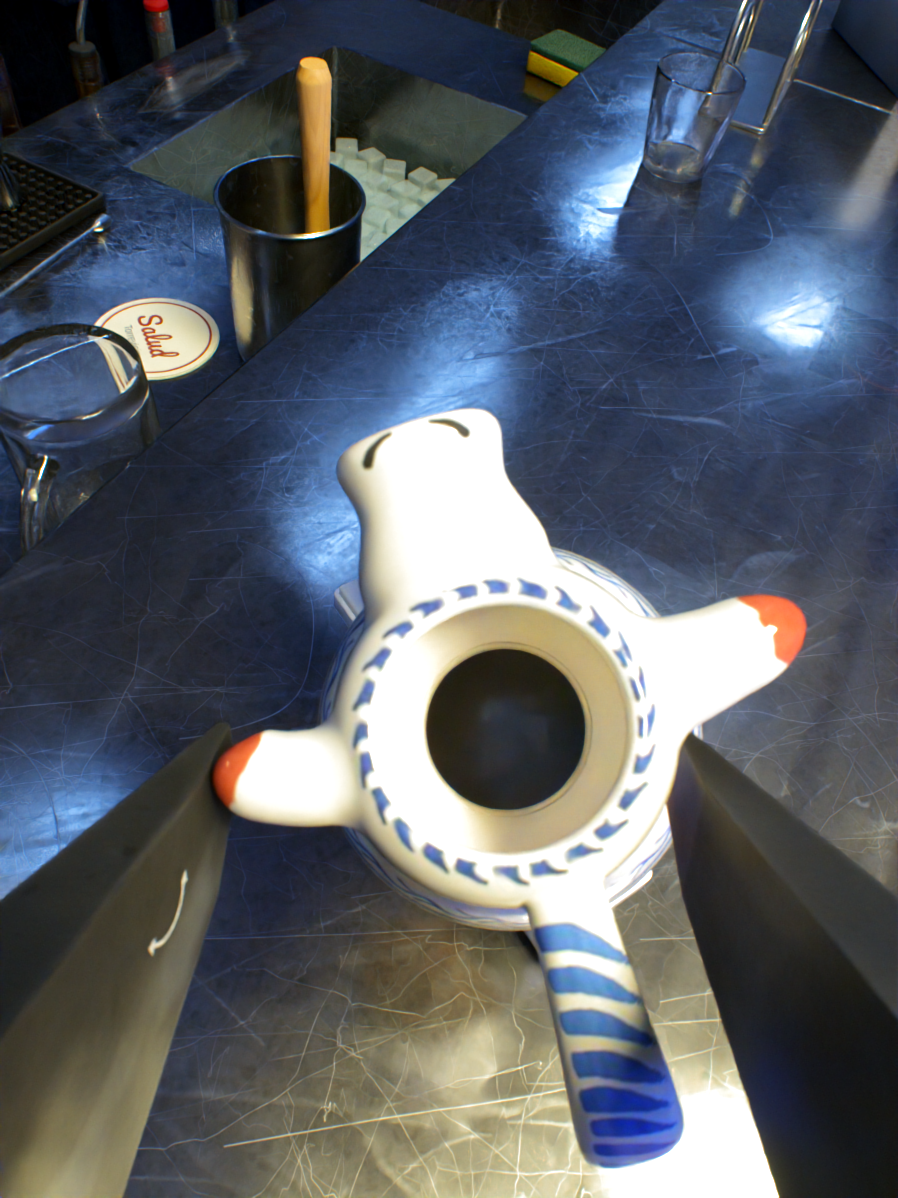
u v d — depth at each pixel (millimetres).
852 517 453
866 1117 73
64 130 862
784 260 588
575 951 94
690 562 423
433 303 519
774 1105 89
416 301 519
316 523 412
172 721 345
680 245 585
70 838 314
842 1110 77
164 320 708
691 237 592
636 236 586
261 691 357
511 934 312
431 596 100
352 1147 269
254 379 464
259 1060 280
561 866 94
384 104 1058
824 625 409
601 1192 269
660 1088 97
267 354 477
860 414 502
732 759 362
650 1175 273
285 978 295
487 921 137
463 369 487
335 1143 269
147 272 746
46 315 700
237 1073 277
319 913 309
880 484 470
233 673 361
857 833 349
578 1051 95
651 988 306
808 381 515
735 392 501
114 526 398
